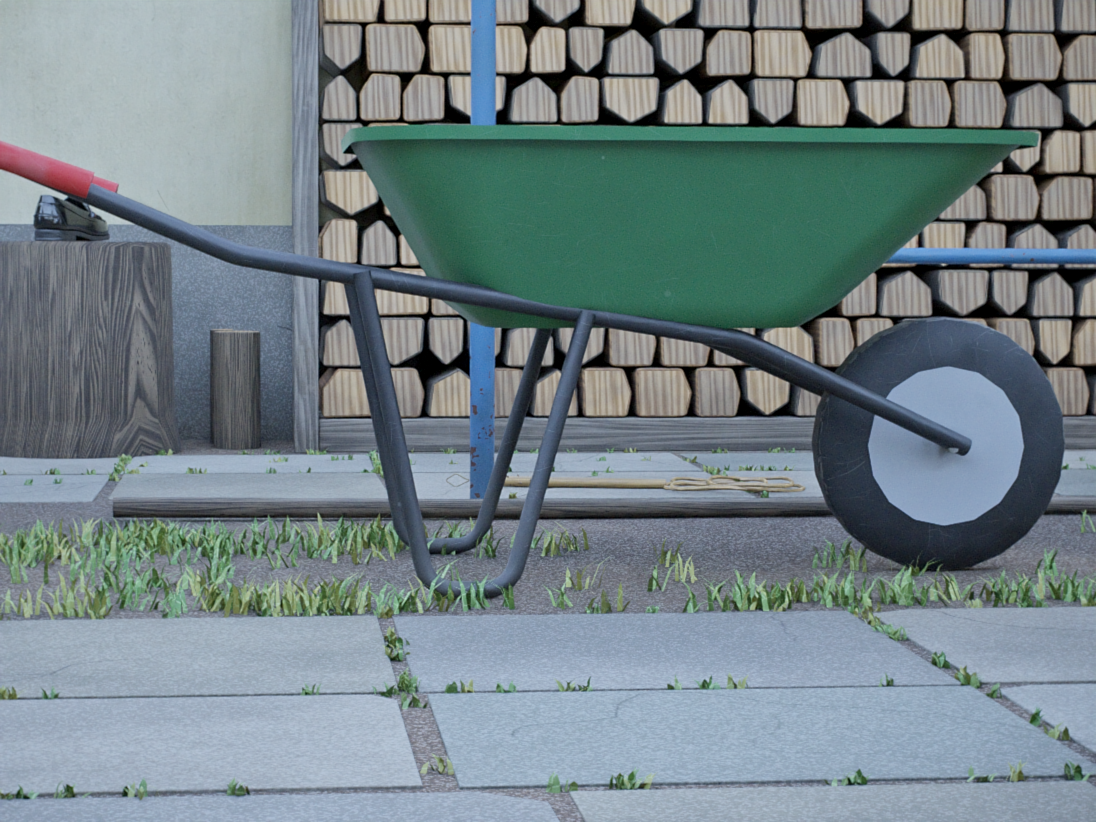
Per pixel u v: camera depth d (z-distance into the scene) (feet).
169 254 17.156
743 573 10.869
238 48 18.219
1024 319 17.803
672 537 12.228
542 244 9.968
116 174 18.179
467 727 7.270
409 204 10.033
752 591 9.858
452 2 17.213
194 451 17.307
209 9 18.177
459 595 9.995
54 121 18.104
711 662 8.463
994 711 7.569
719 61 17.452
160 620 9.344
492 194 9.850
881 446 10.827
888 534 10.869
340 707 7.571
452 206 9.894
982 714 7.518
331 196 17.193
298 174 17.061
